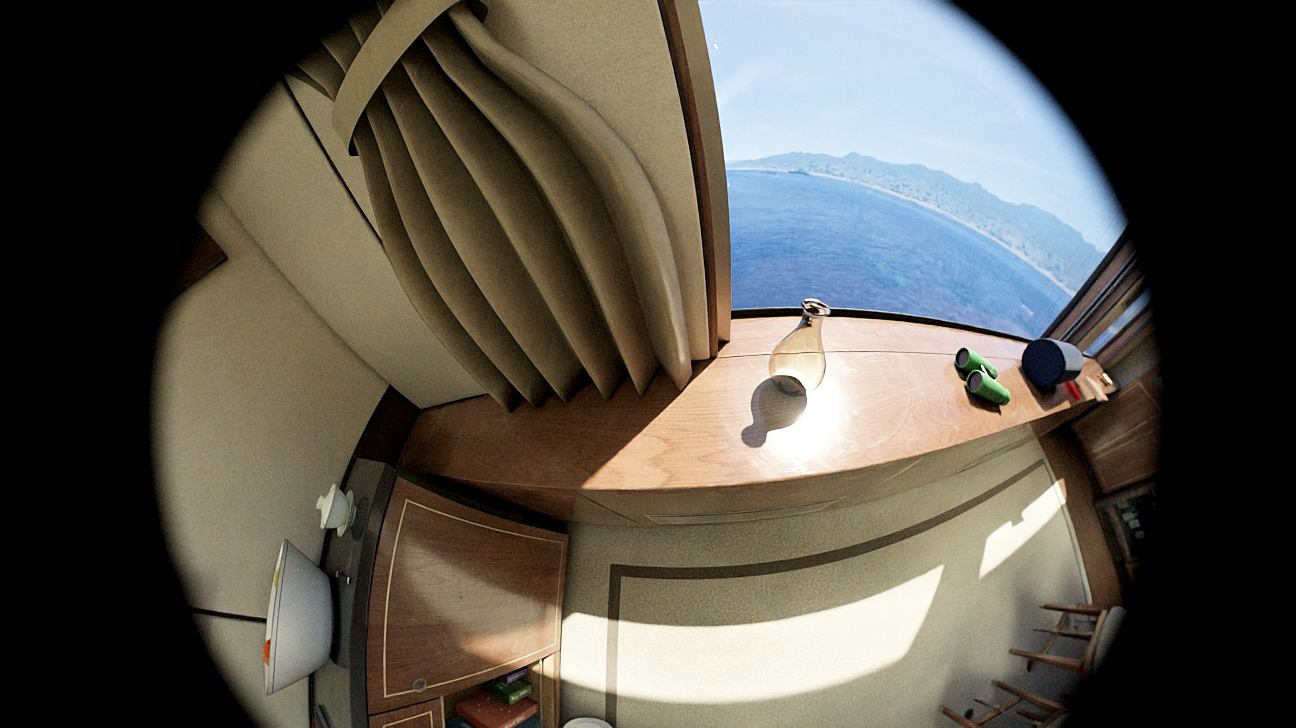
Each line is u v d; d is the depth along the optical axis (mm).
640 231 175
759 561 752
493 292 222
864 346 354
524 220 162
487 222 168
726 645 593
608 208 185
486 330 280
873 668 341
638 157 145
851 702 284
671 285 235
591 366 328
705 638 625
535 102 69
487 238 180
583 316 283
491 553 461
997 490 428
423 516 306
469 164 90
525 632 467
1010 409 163
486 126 77
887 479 382
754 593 688
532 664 524
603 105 94
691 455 313
